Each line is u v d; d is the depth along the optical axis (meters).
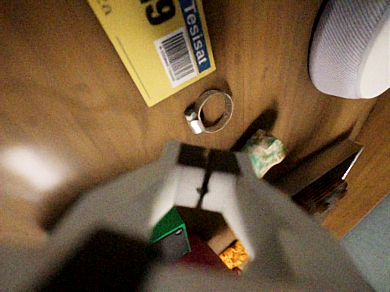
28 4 0.058
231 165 0.052
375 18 0.089
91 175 0.103
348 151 0.237
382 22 0.088
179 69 0.090
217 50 0.097
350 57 0.103
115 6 0.066
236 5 0.088
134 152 0.108
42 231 0.109
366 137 0.277
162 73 0.088
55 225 0.111
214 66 0.099
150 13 0.072
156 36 0.078
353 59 0.103
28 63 0.065
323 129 0.216
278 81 0.133
